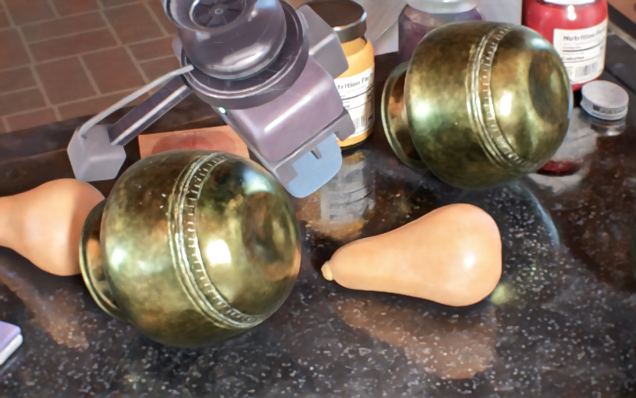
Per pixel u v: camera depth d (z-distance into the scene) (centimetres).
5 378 86.6
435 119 97.1
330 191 104.4
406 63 105.5
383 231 99.7
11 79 318.3
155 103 73.3
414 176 105.9
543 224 99.9
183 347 89.0
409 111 98.5
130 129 73.6
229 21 66.8
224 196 81.7
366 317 91.3
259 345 89.1
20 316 92.1
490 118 95.3
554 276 94.5
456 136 96.7
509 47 96.2
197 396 84.9
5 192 105.4
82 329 90.8
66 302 93.4
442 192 103.9
